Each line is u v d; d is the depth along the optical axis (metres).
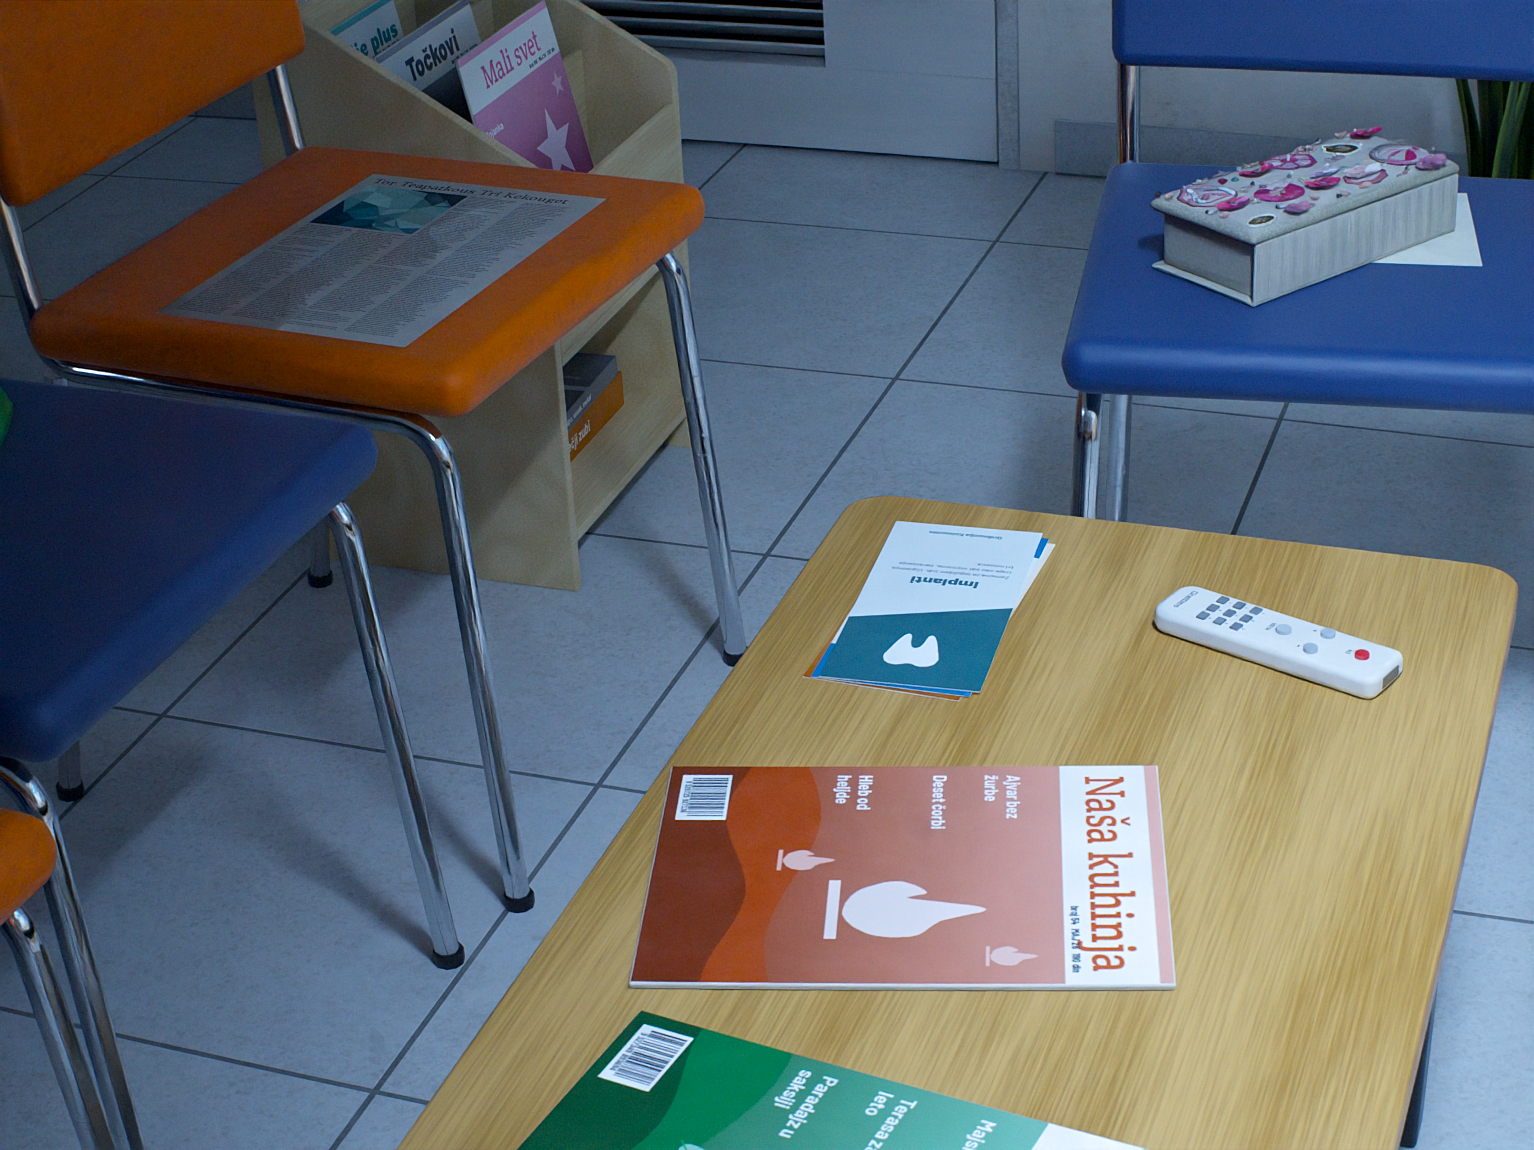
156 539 1.804
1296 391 1.997
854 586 1.767
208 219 2.349
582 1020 1.374
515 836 2.216
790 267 3.472
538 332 2.126
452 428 2.687
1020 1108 1.296
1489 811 2.300
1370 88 3.533
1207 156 3.647
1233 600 1.694
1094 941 1.406
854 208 3.651
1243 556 1.779
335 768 2.454
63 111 2.166
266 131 2.598
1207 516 2.811
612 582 2.744
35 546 1.804
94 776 2.458
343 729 2.514
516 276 2.188
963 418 3.048
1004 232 3.550
